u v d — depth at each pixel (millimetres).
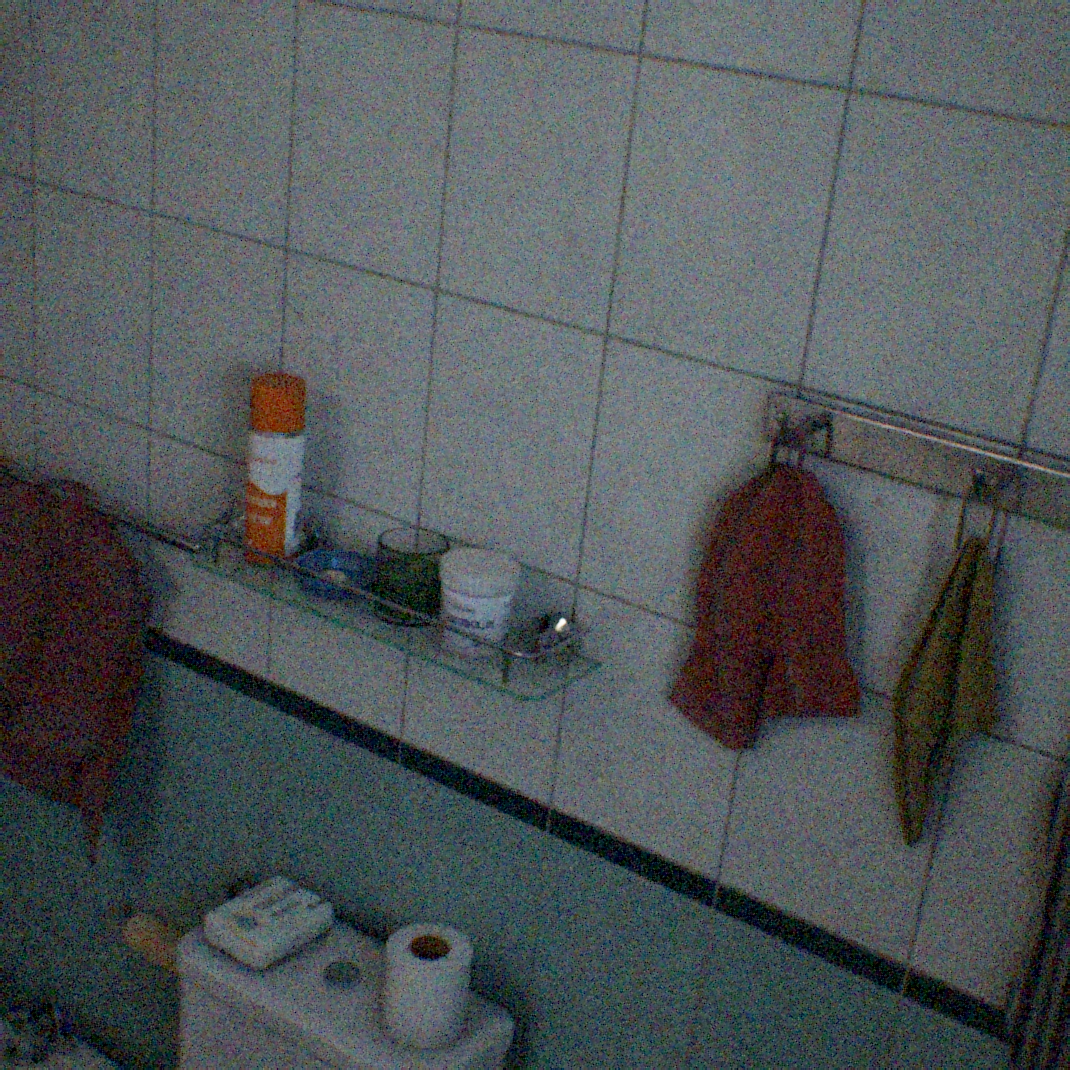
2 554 2004
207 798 2055
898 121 1337
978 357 1349
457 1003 1734
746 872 1613
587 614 1644
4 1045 2279
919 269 1358
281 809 1981
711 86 1423
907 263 1363
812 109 1376
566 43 1494
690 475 1534
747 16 1388
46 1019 2338
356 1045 1734
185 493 1936
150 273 1877
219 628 1962
